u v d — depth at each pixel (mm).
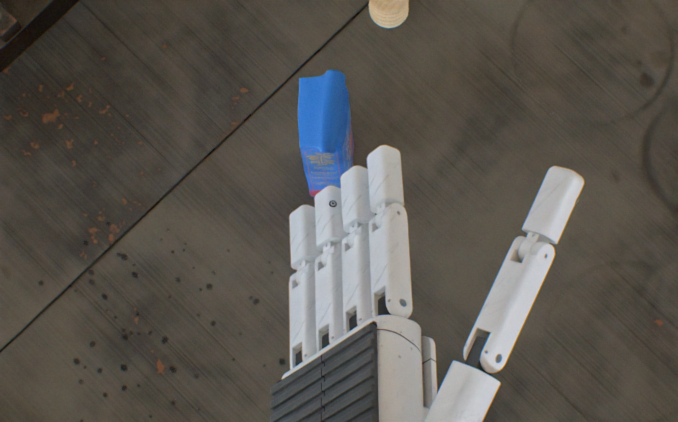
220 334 900
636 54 924
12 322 904
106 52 933
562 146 915
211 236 910
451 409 692
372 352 728
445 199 911
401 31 930
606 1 931
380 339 734
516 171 913
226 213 913
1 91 930
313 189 890
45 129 925
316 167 842
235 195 915
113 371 897
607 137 915
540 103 920
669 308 896
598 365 891
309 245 819
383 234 766
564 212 707
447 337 896
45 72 931
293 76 927
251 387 894
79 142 923
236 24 934
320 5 935
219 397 893
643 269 901
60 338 902
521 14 930
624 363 891
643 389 888
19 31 886
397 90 924
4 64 902
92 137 923
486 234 907
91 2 939
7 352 901
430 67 926
